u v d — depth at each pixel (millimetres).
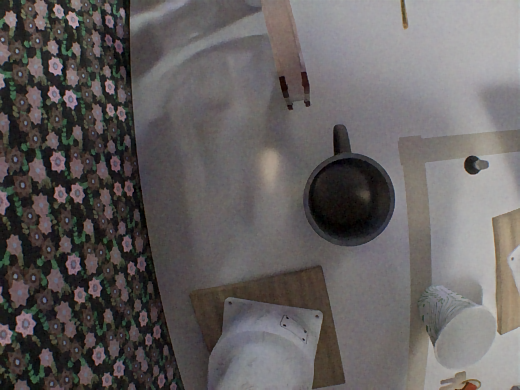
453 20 327
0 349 162
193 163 405
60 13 255
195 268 417
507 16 306
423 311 334
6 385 155
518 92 318
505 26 310
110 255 332
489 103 329
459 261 355
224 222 405
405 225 365
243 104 388
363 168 347
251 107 386
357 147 368
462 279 355
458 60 332
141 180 421
